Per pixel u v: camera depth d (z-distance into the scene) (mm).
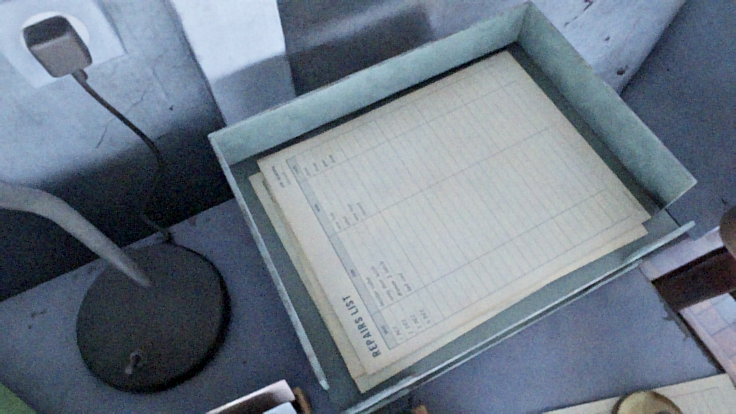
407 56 464
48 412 476
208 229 552
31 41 382
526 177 458
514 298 412
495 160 467
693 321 1043
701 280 580
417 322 405
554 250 428
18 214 613
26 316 516
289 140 486
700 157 1116
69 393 483
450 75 510
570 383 476
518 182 456
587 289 495
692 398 467
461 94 500
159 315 478
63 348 501
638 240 434
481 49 512
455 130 482
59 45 389
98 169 614
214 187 760
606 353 486
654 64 1121
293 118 461
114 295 492
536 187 454
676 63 1069
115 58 451
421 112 491
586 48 958
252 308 514
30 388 486
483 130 481
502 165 464
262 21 442
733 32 931
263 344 498
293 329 504
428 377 477
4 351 501
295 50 604
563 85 492
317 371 345
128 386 467
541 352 488
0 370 494
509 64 514
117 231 737
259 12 433
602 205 445
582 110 482
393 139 479
